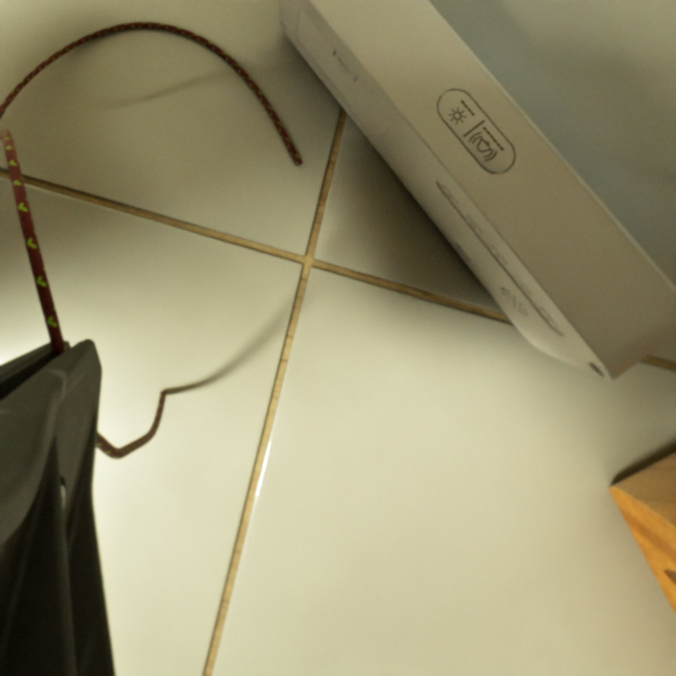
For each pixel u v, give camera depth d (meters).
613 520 0.243
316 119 0.283
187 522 0.248
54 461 0.104
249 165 0.279
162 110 0.286
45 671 0.081
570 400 0.253
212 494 0.250
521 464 0.248
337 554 0.244
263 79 0.288
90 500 0.119
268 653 0.237
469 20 0.290
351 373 0.258
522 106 0.280
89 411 0.129
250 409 0.256
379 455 0.251
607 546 0.241
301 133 0.281
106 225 0.275
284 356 0.262
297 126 0.282
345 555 0.243
